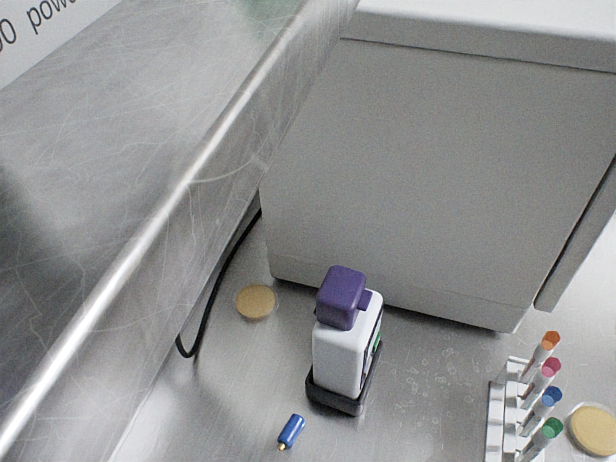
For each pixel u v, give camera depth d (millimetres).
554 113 413
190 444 576
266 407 604
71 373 82
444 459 560
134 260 94
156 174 108
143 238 96
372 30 408
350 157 512
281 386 621
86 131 118
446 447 569
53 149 114
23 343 81
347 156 513
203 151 114
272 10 160
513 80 403
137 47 145
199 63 138
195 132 117
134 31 152
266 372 634
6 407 73
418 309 667
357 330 503
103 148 114
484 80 411
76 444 87
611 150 422
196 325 682
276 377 629
